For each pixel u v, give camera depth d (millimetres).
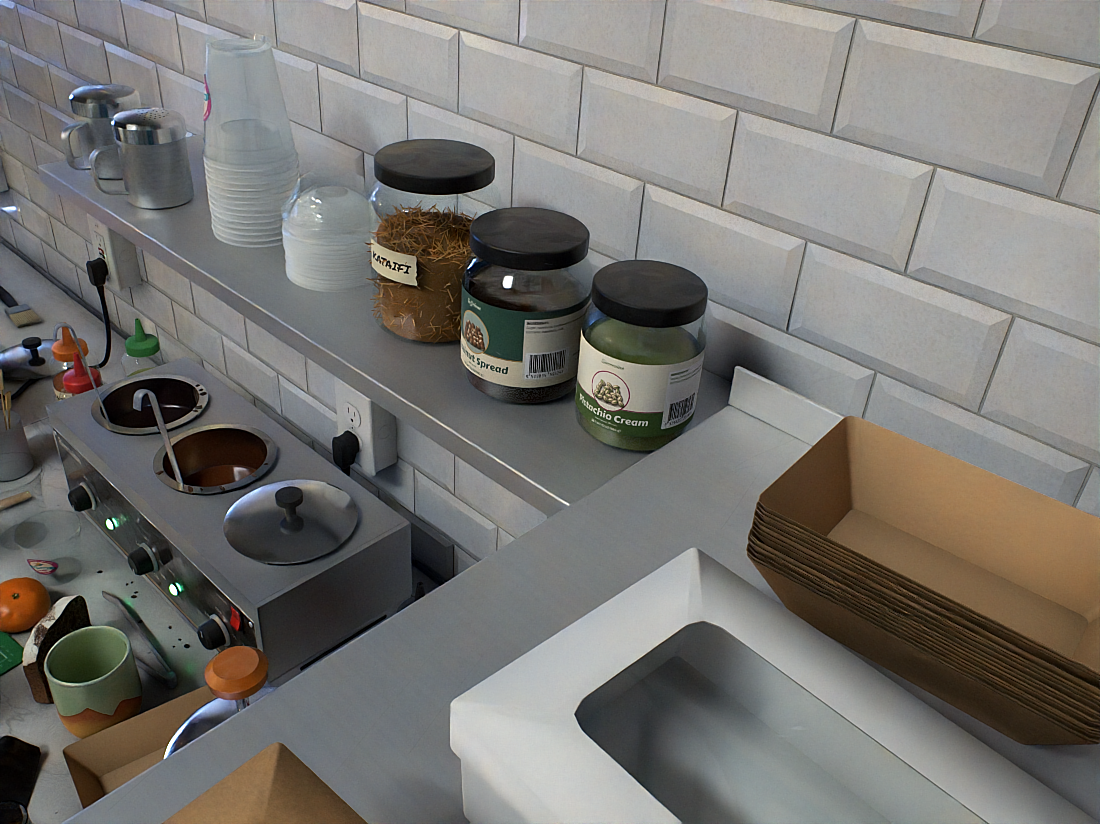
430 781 394
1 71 1709
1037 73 558
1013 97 571
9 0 1576
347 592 1062
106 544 1289
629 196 805
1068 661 374
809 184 685
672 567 418
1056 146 565
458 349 815
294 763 324
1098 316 582
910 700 364
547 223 723
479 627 468
